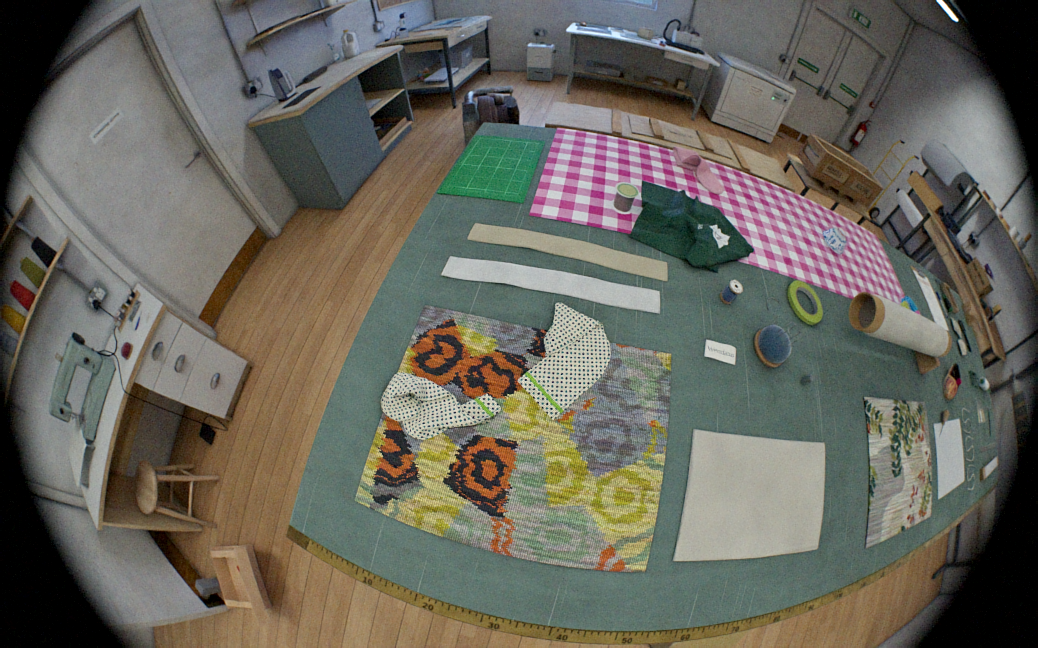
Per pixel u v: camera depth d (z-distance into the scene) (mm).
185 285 1225
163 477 645
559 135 840
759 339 468
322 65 1748
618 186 626
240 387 1282
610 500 363
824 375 433
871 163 2145
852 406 387
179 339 841
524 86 3191
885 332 359
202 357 983
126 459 603
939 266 1163
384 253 1777
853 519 261
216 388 1071
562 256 590
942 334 294
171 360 793
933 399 327
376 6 1940
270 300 1612
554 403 440
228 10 724
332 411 431
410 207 1993
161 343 732
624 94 3136
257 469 1067
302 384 1333
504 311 528
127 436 653
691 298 537
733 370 458
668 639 232
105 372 479
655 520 342
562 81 3313
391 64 2021
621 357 478
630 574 303
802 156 1569
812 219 688
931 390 344
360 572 297
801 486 328
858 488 292
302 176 1763
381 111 2477
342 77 1466
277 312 1564
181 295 1200
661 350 484
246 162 1447
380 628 731
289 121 1335
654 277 561
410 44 2227
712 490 354
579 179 719
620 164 761
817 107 2437
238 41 938
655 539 328
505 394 451
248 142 1402
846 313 507
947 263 874
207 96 938
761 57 2277
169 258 1069
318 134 1499
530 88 3149
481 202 677
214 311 1499
